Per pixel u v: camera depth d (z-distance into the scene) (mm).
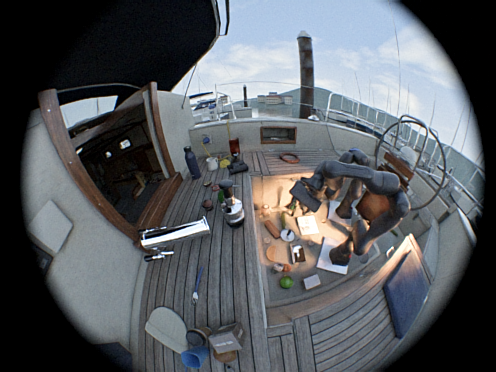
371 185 305
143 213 463
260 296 266
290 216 1029
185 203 655
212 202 614
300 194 549
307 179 570
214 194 719
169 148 755
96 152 773
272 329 144
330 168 415
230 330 113
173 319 119
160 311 126
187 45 365
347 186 1063
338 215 934
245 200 669
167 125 690
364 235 370
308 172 876
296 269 626
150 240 279
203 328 119
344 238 737
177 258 369
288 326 145
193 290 264
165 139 690
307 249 744
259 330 144
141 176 1136
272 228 899
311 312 178
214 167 948
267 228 944
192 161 770
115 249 177
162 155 666
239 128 1130
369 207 690
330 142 1251
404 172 290
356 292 167
